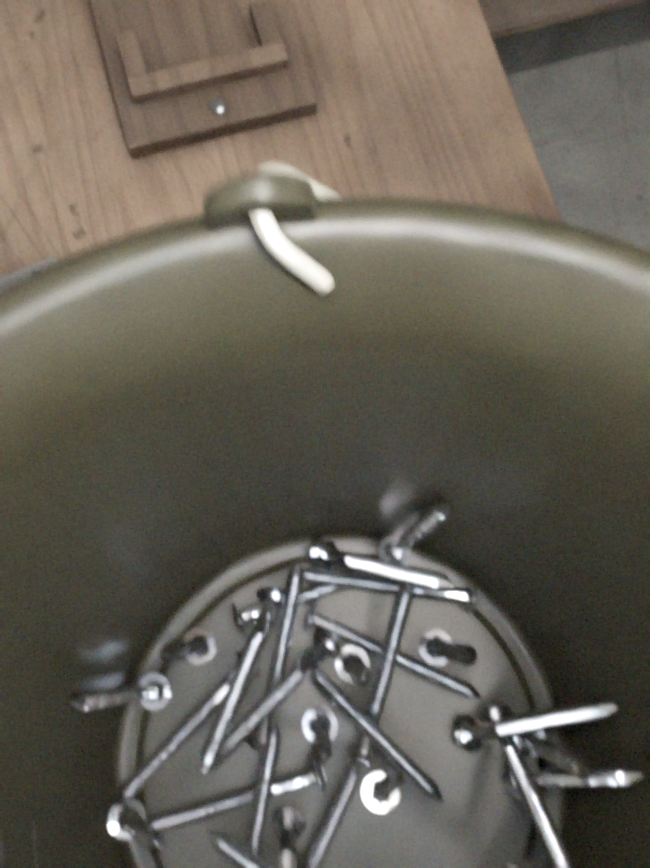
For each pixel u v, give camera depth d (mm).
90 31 463
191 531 315
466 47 464
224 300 184
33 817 291
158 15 452
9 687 262
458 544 359
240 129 445
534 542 305
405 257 181
